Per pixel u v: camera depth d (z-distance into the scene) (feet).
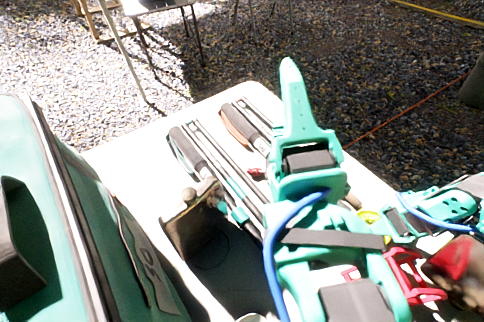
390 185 4.417
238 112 2.136
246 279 1.330
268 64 6.971
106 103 6.364
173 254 1.436
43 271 0.687
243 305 1.261
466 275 1.058
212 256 1.413
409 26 7.622
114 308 0.695
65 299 0.645
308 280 0.498
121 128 5.784
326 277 1.313
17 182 0.835
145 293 0.878
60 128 5.888
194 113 2.166
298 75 0.645
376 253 0.522
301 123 0.617
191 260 1.409
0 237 0.634
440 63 6.422
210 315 1.246
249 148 1.881
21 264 0.627
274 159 0.600
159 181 1.752
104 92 6.683
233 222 1.527
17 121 1.073
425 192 1.052
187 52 7.668
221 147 1.816
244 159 1.820
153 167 1.831
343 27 7.924
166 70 7.163
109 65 7.489
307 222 0.558
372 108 5.640
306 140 0.613
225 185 1.694
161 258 1.428
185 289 1.323
